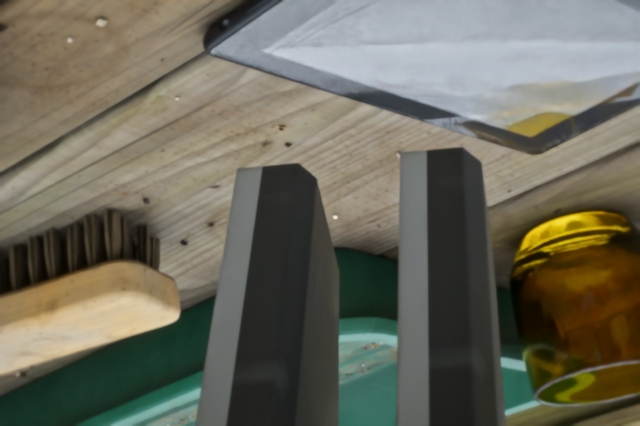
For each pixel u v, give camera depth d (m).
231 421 0.131
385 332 0.686
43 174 0.589
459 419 0.127
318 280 0.156
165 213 0.646
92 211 0.632
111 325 0.645
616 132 0.636
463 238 0.147
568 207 0.715
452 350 0.134
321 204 0.164
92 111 0.544
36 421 0.834
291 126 0.582
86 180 0.601
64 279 0.627
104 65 0.512
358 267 0.717
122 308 0.626
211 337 0.141
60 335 0.647
